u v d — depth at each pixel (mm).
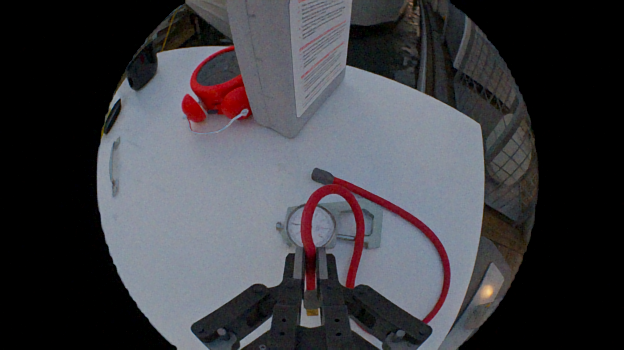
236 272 185
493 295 376
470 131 268
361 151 245
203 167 235
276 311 93
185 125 265
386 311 97
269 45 140
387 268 189
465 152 250
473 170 238
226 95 226
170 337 130
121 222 195
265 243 199
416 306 170
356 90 291
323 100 267
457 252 192
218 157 241
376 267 190
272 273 187
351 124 263
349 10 188
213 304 168
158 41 1606
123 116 294
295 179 229
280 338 77
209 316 85
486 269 437
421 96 294
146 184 223
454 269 184
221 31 1260
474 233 200
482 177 233
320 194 163
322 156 242
